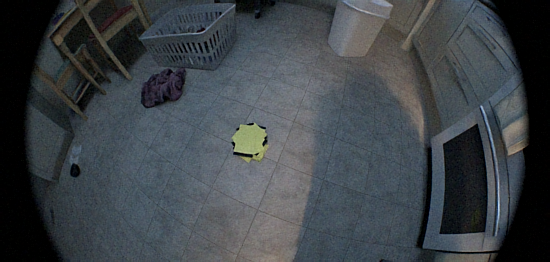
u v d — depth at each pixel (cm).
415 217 51.0
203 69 81.8
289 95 76.2
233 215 52.5
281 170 60.8
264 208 54.3
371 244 47.6
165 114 69.2
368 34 75.6
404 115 76.0
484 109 25.4
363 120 72.4
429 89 77.6
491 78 20.7
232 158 61.9
